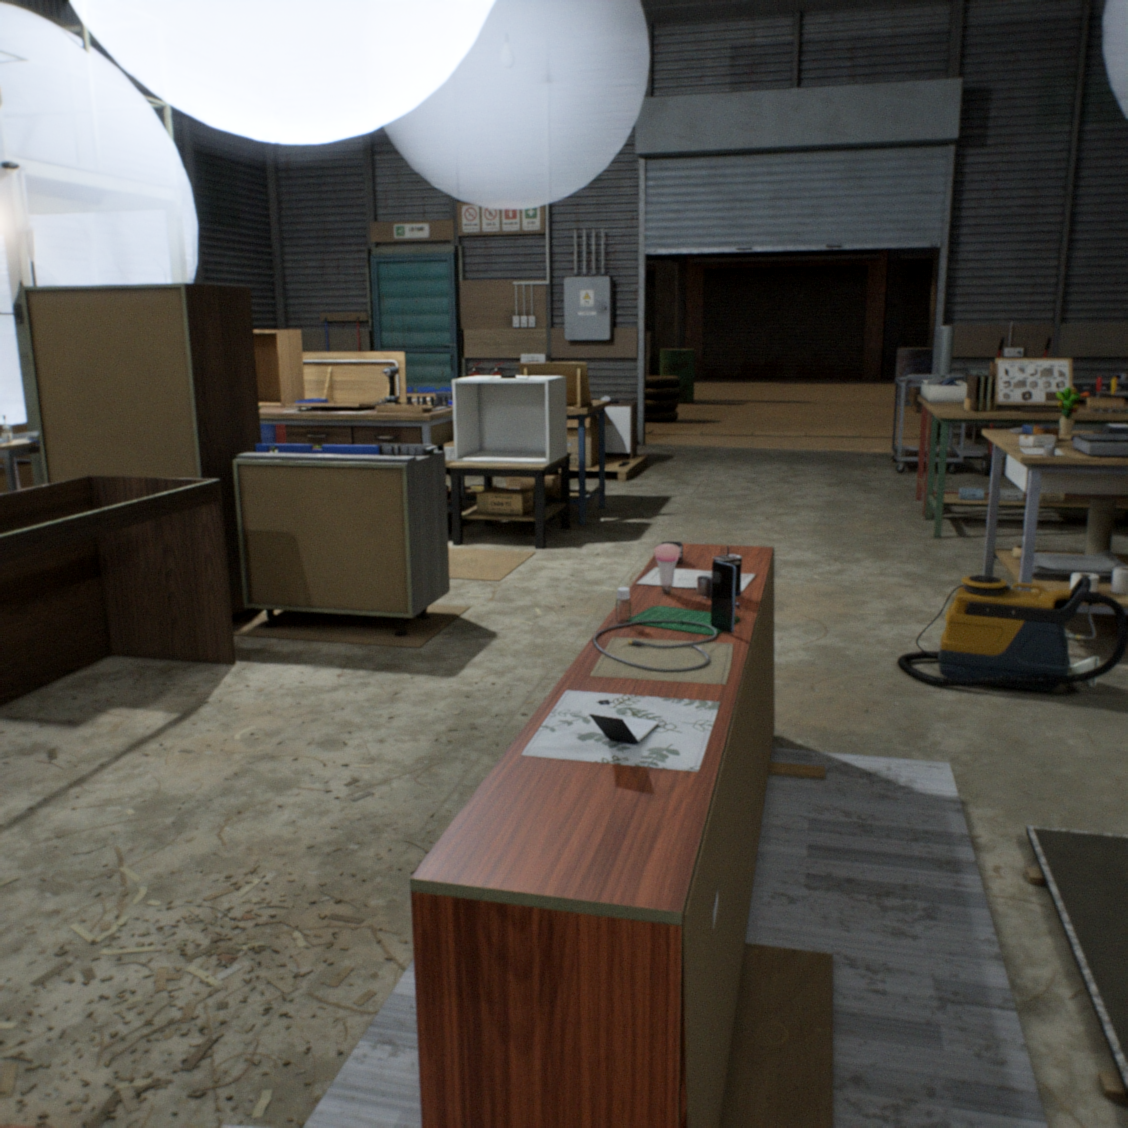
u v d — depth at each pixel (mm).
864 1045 1952
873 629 4590
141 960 2242
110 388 4528
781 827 2795
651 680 2123
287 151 11937
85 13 5474
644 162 10855
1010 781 3069
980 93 10148
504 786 1643
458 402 6385
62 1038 1998
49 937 2329
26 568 3848
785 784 3054
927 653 4009
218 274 11214
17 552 3035
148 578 4198
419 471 4456
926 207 10316
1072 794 2981
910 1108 1795
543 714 1944
